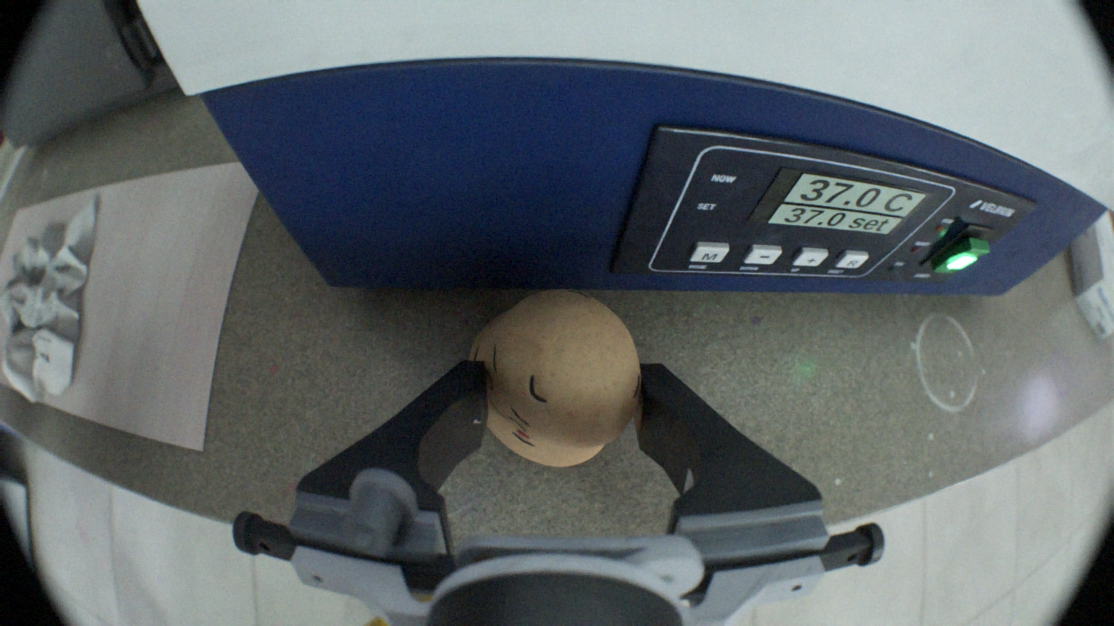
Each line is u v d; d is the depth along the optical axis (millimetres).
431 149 145
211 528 876
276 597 833
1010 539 924
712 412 150
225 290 256
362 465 122
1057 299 307
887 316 280
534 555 81
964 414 252
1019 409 254
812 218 174
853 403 254
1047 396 260
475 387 164
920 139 131
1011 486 1009
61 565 661
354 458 124
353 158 146
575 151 149
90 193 282
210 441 219
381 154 146
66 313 218
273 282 263
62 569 656
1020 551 896
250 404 231
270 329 250
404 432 138
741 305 276
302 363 244
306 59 102
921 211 166
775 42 101
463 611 72
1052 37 66
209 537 865
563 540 89
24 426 186
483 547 87
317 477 115
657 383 168
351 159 146
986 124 111
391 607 87
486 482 227
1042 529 919
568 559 80
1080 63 67
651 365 180
